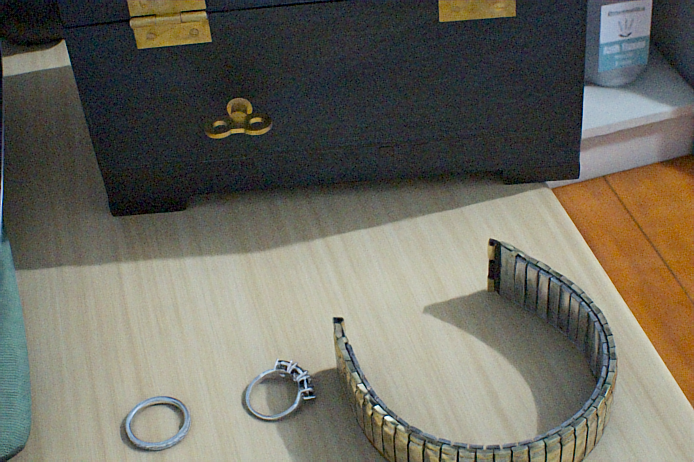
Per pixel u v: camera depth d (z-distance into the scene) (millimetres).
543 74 406
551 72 406
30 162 476
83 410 369
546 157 430
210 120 407
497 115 417
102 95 407
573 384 361
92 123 415
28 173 471
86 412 369
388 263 411
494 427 351
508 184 438
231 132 402
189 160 427
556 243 411
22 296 414
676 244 1711
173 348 388
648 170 1849
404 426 327
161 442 354
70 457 355
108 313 403
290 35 393
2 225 428
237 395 369
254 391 370
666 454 336
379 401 335
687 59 1807
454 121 418
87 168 470
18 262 428
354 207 436
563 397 357
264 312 397
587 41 1794
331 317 393
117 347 390
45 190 461
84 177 465
